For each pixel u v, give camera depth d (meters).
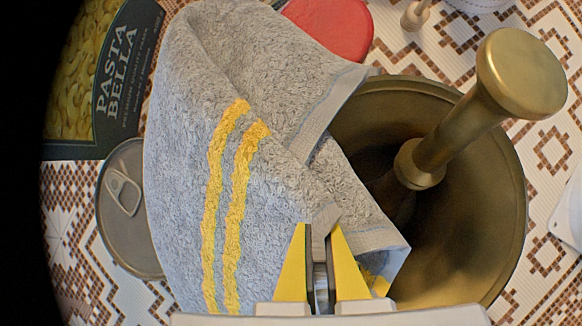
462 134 0.138
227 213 0.123
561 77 0.113
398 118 0.177
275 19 0.157
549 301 0.358
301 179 0.116
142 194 0.165
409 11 0.269
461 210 0.206
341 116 0.164
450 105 0.177
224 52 0.172
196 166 0.123
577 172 0.349
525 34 0.112
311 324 0.057
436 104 0.176
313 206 0.112
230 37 0.172
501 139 0.184
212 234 0.128
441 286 0.193
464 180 0.199
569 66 0.349
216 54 0.176
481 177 0.192
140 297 0.230
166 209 0.134
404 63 0.297
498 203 0.193
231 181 0.119
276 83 0.138
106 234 0.154
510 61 0.104
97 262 0.213
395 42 0.294
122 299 0.222
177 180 0.128
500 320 0.342
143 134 0.228
